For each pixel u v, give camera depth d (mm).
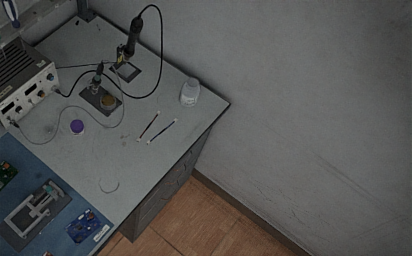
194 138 1246
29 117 1282
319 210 1467
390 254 1334
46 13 948
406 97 880
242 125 1428
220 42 1202
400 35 791
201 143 1524
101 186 1163
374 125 1007
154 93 1333
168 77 1366
